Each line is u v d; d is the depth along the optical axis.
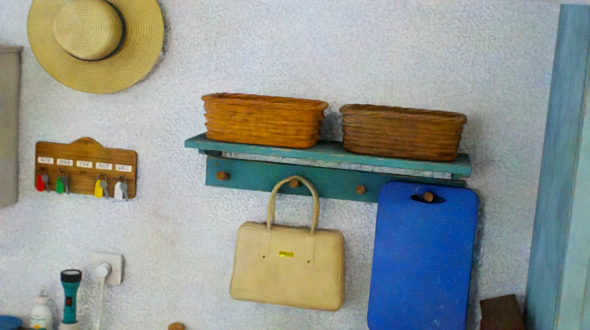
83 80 2.324
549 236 1.945
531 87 2.195
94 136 2.405
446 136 2.032
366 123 2.051
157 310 2.452
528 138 2.216
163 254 2.424
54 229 2.467
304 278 2.235
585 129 1.691
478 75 2.212
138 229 2.425
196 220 2.393
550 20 2.164
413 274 2.228
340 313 2.367
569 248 1.731
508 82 2.203
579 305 1.745
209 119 2.125
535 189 2.232
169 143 2.374
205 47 2.316
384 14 2.227
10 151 2.395
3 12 2.391
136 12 2.280
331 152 2.072
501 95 2.211
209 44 2.312
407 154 2.051
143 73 2.301
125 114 2.380
